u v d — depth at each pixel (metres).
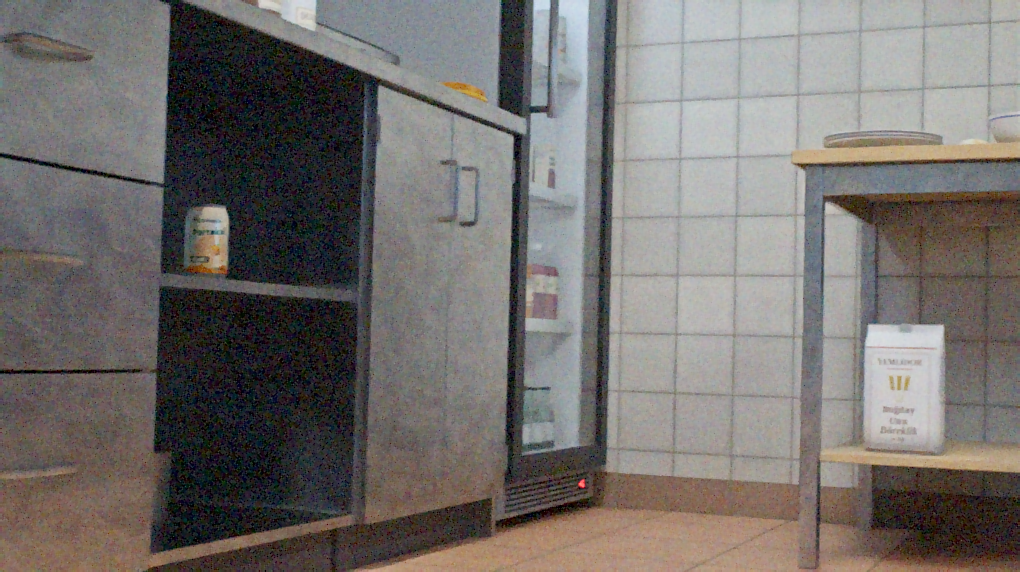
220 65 2.307
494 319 2.877
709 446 3.454
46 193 1.665
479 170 2.710
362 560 2.497
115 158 1.780
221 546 2.033
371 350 2.400
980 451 2.781
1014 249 3.187
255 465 2.468
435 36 3.081
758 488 3.399
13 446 1.619
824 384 3.347
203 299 2.516
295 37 2.132
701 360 3.473
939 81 3.272
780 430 3.384
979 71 3.237
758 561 2.684
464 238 2.741
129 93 1.804
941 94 3.269
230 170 2.521
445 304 2.665
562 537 2.952
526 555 2.681
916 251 3.275
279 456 2.449
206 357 2.522
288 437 2.443
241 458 2.481
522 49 2.994
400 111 2.490
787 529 3.189
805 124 3.396
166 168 2.579
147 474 1.844
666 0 3.556
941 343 2.657
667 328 3.513
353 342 2.400
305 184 2.455
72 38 1.705
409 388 2.531
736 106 3.468
